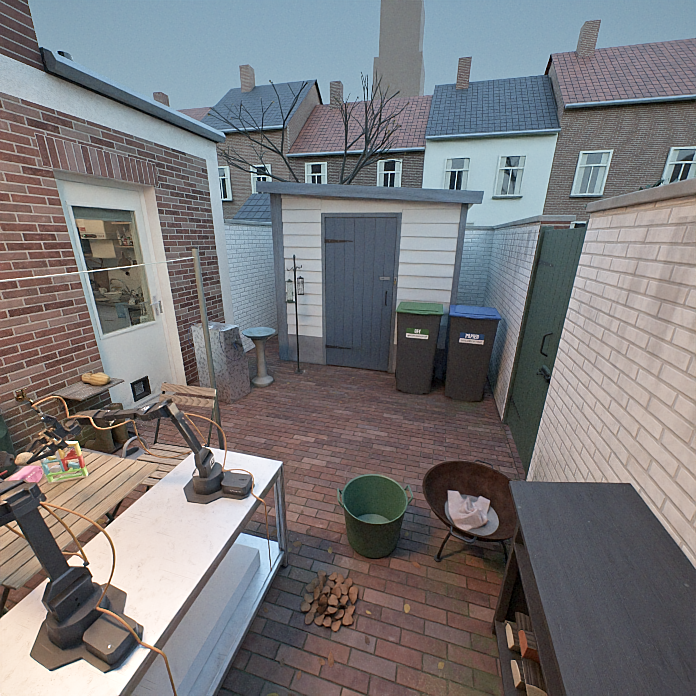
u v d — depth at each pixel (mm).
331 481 2472
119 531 1226
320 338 4566
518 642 1342
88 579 920
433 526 2096
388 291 4104
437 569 1829
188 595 1013
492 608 1638
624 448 1260
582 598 870
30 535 829
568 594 886
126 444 2390
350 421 3270
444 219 3678
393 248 3924
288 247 4282
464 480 2101
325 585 1723
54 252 2465
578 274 1847
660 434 1077
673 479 1002
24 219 2269
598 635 789
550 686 909
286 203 4099
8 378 2273
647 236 1257
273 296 5818
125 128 2897
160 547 1166
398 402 3668
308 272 4317
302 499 2294
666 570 894
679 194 1064
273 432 3069
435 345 3584
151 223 3376
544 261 2571
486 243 5236
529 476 2308
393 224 3838
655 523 1027
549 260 2464
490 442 2969
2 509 804
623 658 740
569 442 1737
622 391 1312
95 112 2643
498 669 1407
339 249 4101
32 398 2424
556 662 763
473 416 3399
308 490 2378
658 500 1055
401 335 3634
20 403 2355
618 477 1279
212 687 1229
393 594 1695
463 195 3434
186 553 1146
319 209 4023
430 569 1824
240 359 3595
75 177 2677
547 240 2561
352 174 11770
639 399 1202
